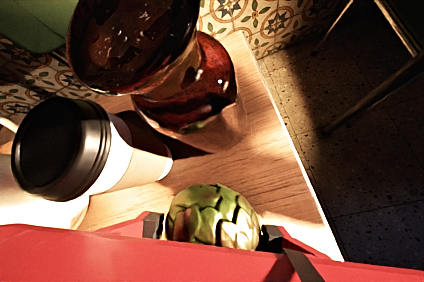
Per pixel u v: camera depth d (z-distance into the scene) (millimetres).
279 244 102
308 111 861
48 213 152
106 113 105
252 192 158
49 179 91
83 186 93
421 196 667
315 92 872
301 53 940
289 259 65
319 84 875
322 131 805
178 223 105
